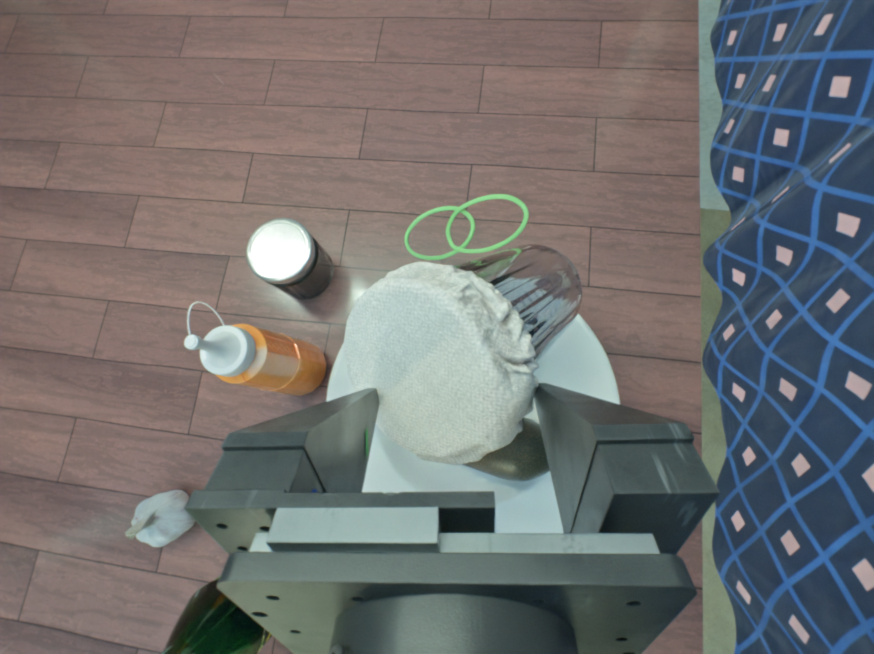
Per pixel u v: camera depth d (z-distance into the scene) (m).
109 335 0.505
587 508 0.118
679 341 0.438
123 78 0.588
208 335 0.319
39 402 0.496
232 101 0.561
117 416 0.482
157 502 0.417
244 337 0.316
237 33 0.585
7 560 0.459
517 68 0.528
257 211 0.521
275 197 0.523
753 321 0.370
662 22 0.521
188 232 0.525
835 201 0.295
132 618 0.433
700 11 0.649
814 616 0.280
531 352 0.178
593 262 0.465
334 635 0.094
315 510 0.095
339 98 0.545
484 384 0.169
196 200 0.534
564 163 0.494
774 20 0.403
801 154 0.361
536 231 0.479
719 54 0.492
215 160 0.544
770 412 0.352
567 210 0.481
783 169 0.382
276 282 0.417
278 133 0.543
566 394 0.160
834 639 0.266
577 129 0.502
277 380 0.367
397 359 0.194
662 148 0.486
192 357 0.488
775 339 0.332
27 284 0.532
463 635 0.078
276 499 0.098
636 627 0.093
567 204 0.483
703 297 1.134
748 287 0.401
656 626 0.092
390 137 0.525
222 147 0.547
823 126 0.336
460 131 0.517
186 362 0.488
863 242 0.283
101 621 0.436
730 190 0.452
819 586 0.279
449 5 0.559
